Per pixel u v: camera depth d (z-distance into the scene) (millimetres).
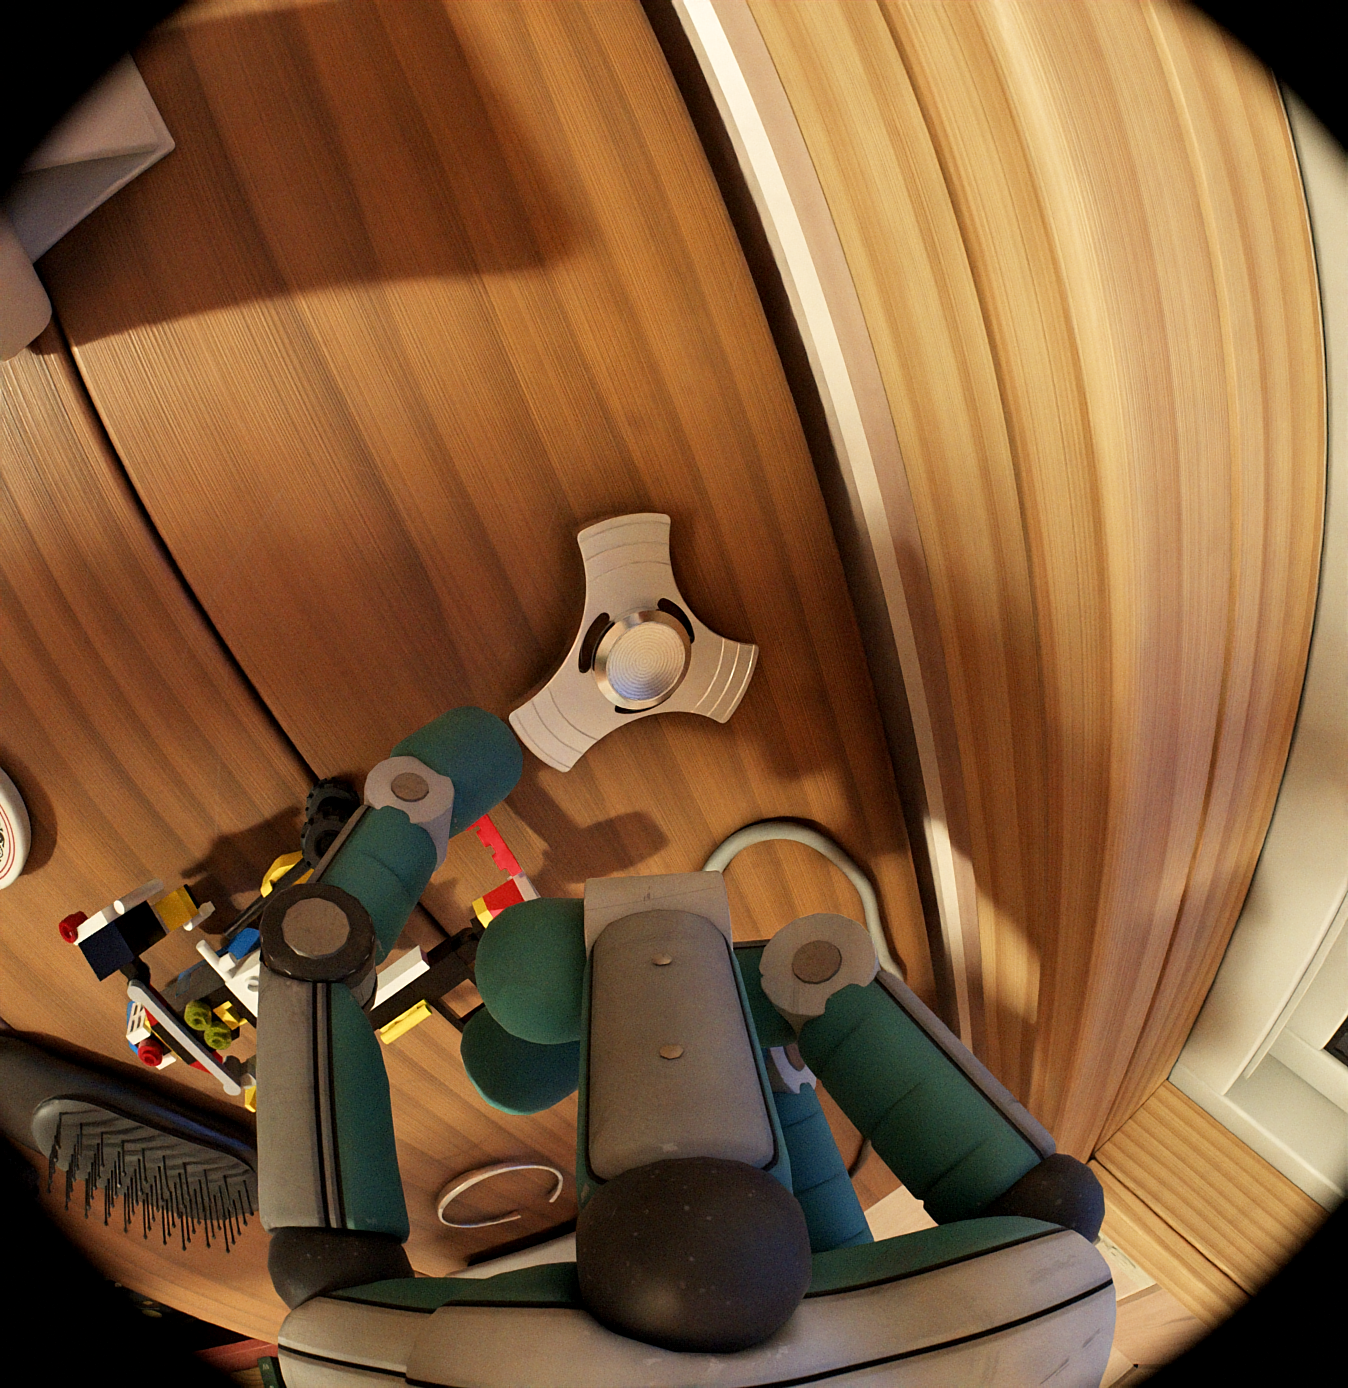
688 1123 53
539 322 158
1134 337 80
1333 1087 238
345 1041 83
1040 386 92
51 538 120
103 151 79
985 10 56
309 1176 65
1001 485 153
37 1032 148
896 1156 80
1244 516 112
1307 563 143
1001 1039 330
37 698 129
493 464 166
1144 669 108
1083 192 68
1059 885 156
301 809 173
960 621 197
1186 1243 247
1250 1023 248
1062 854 149
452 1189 248
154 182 102
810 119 130
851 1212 103
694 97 173
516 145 137
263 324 129
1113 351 80
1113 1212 290
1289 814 194
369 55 111
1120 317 78
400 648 172
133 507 129
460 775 130
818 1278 53
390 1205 69
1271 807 200
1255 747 161
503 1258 276
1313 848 187
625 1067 61
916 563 226
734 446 192
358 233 130
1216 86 72
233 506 141
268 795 168
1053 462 98
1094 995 167
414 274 140
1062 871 152
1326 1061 242
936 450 167
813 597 222
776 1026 102
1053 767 138
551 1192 282
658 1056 61
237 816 165
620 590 182
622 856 226
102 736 141
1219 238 83
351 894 102
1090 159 66
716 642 200
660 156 152
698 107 175
